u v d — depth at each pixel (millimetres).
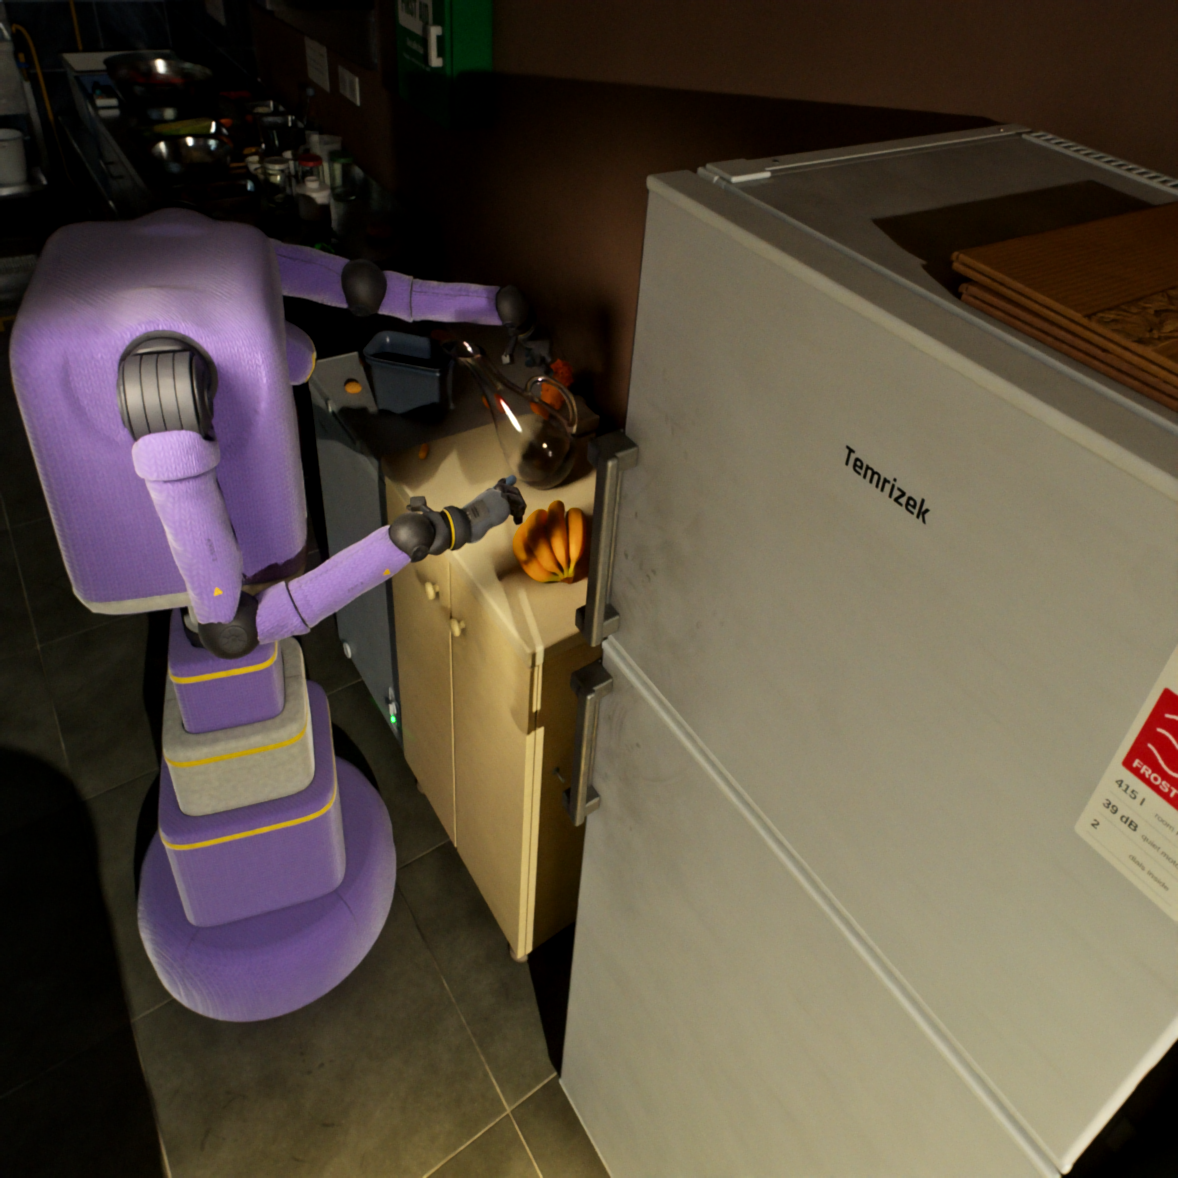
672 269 859
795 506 802
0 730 2384
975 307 693
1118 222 821
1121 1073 667
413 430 2085
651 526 1006
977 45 1261
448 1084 1858
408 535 1354
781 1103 1099
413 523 1361
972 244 810
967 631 679
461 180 2649
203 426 1155
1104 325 627
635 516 1029
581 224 2190
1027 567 622
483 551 1657
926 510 681
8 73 4386
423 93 2407
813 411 753
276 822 1766
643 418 964
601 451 969
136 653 2635
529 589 1592
